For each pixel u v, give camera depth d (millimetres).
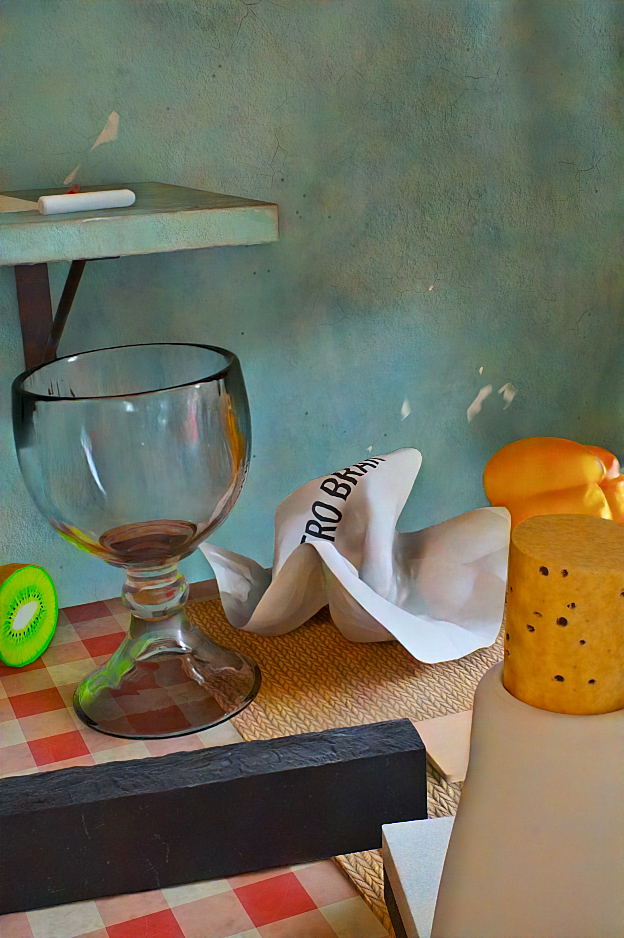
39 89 870
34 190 872
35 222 649
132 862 462
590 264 1098
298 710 595
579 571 176
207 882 473
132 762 475
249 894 465
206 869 470
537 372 1106
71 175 894
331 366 1020
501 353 1085
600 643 179
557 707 184
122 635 692
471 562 701
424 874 417
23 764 562
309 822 474
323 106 958
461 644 612
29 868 454
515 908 189
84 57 877
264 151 949
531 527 189
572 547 183
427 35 978
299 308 995
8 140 871
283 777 465
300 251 982
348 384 1031
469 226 1038
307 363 1010
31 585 656
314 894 463
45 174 887
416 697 603
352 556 694
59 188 881
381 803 478
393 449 1066
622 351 1138
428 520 1100
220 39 913
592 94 1052
